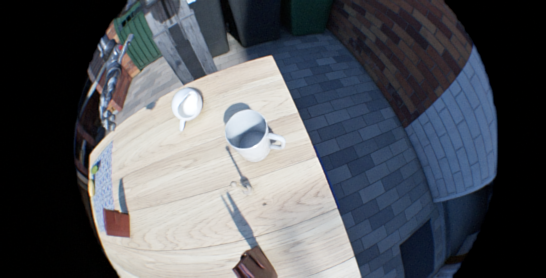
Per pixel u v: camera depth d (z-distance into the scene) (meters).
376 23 0.989
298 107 1.268
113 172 0.346
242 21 1.257
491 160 0.248
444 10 0.245
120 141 0.393
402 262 0.777
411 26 0.675
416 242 0.824
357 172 1.068
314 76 1.396
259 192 0.340
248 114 0.319
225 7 1.481
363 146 1.140
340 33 1.552
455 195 0.665
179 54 0.698
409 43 0.783
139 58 1.428
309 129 1.195
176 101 0.335
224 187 0.344
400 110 1.175
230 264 0.278
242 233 0.306
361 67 1.462
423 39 0.636
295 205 0.329
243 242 0.299
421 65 0.774
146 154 0.374
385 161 1.092
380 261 0.813
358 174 1.063
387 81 1.205
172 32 0.557
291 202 0.332
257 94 0.437
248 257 0.215
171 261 0.264
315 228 0.310
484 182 0.325
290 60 1.483
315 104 1.278
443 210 0.886
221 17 1.143
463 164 0.588
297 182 0.348
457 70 0.465
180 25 0.554
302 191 0.340
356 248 0.871
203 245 0.291
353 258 0.279
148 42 1.332
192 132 0.397
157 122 0.414
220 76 0.471
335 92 1.326
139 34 1.102
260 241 0.300
